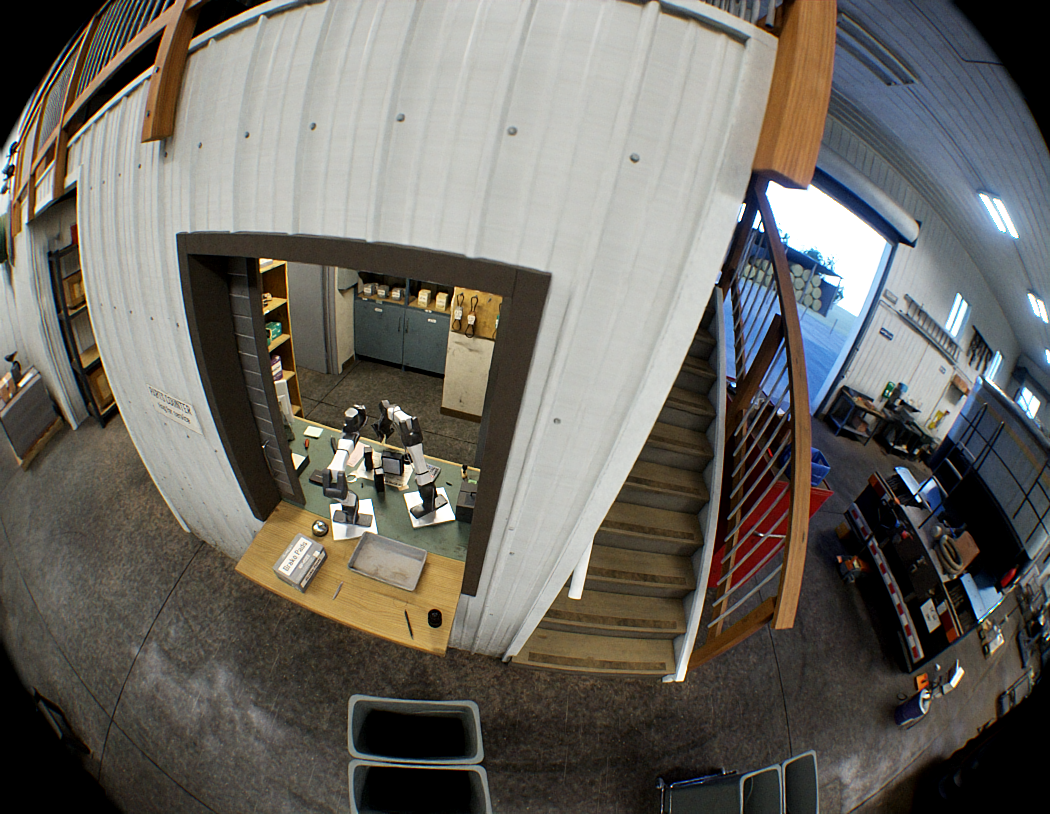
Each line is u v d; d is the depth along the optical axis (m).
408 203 0.635
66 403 1.658
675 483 2.286
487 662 1.902
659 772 1.311
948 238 3.407
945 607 1.262
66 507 1.207
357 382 4.044
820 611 2.409
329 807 0.804
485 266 0.676
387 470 1.831
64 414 1.775
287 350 2.628
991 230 1.772
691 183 0.557
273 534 1.353
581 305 0.710
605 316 0.729
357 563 1.384
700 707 1.717
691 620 1.923
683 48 0.405
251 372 1.124
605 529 2.099
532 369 0.816
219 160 0.560
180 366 0.930
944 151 1.562
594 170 0.575
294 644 1.613
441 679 1.738
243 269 0.898
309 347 3.849
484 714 1.598
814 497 1.838
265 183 0.610
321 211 0.648
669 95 0.470
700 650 1.763
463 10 0.401
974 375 4.717
